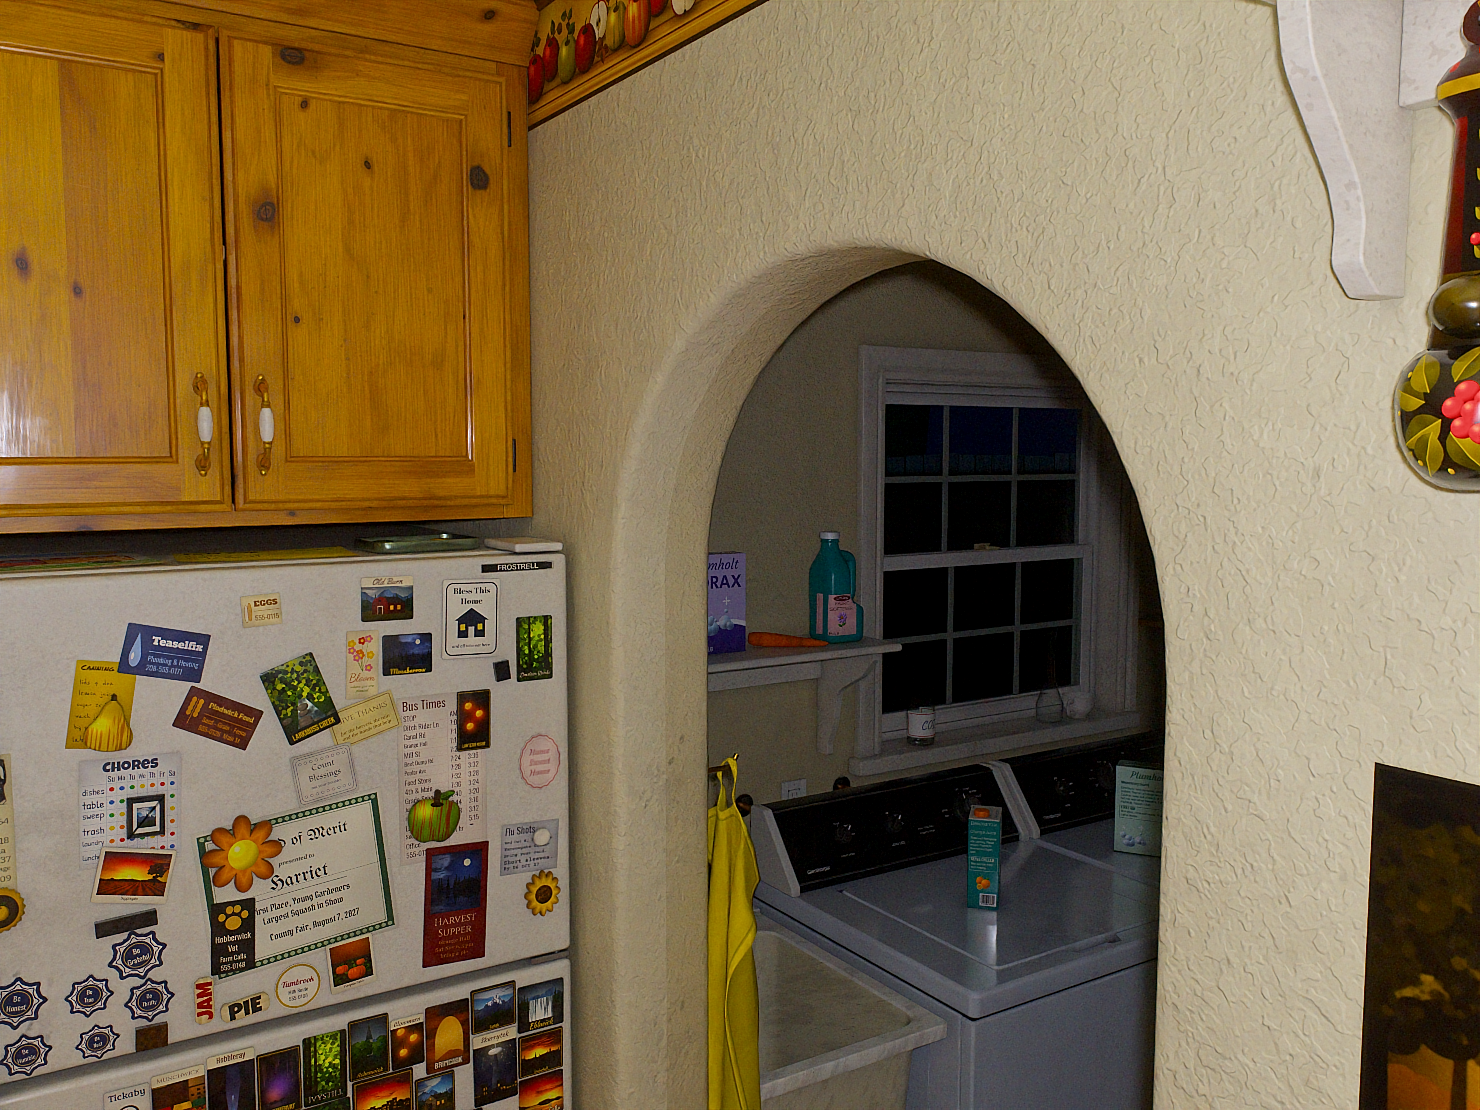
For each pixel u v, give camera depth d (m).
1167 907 0.872
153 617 1.397
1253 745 0.807
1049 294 0.938
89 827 1.377
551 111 1.679
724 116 1.312
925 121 1.046
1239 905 0.821
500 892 1.656
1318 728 0.767
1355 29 0.663
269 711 1.474
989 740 3.120
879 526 2.919
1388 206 0.692
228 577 1.438
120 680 1.383
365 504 1.648
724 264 1.326
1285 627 0.783
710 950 1.735
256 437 1.561
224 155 1.523
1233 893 0.825
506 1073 1.677
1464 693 0.692
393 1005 1.587
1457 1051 0.702
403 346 1.662
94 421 1.468
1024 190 0.954
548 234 1.707
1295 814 0.784
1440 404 0.616
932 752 3.016
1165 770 0.870
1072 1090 2.206
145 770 1.404
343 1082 1.555
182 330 1.505
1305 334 0.762
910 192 1.066
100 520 1.490
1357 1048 0.755
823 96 1.164
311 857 1.514
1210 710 0.833
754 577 2.750
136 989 1.415
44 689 1.343
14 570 1.404
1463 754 0.694
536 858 1.680
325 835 1.521
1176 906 0.865
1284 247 0.772
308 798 1.505
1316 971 0.776
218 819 1.452
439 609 1.580
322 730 1.505
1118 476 3.397
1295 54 0.653
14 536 1.967
